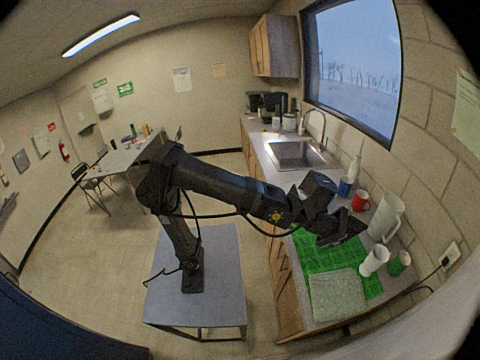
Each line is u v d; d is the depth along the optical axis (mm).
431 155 317
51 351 231
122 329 1088
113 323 1122
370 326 608
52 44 701
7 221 1287
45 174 2320
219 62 2330
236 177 331
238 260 607
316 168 1068
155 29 1821
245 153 2741
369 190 799
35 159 2016
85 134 3563
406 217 504
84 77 2170
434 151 296
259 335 1042
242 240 1796
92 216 2364
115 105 2676
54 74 1582
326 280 501
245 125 1903
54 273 1487
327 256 588
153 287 543
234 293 510
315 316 413
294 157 1544
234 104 2816
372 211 713
